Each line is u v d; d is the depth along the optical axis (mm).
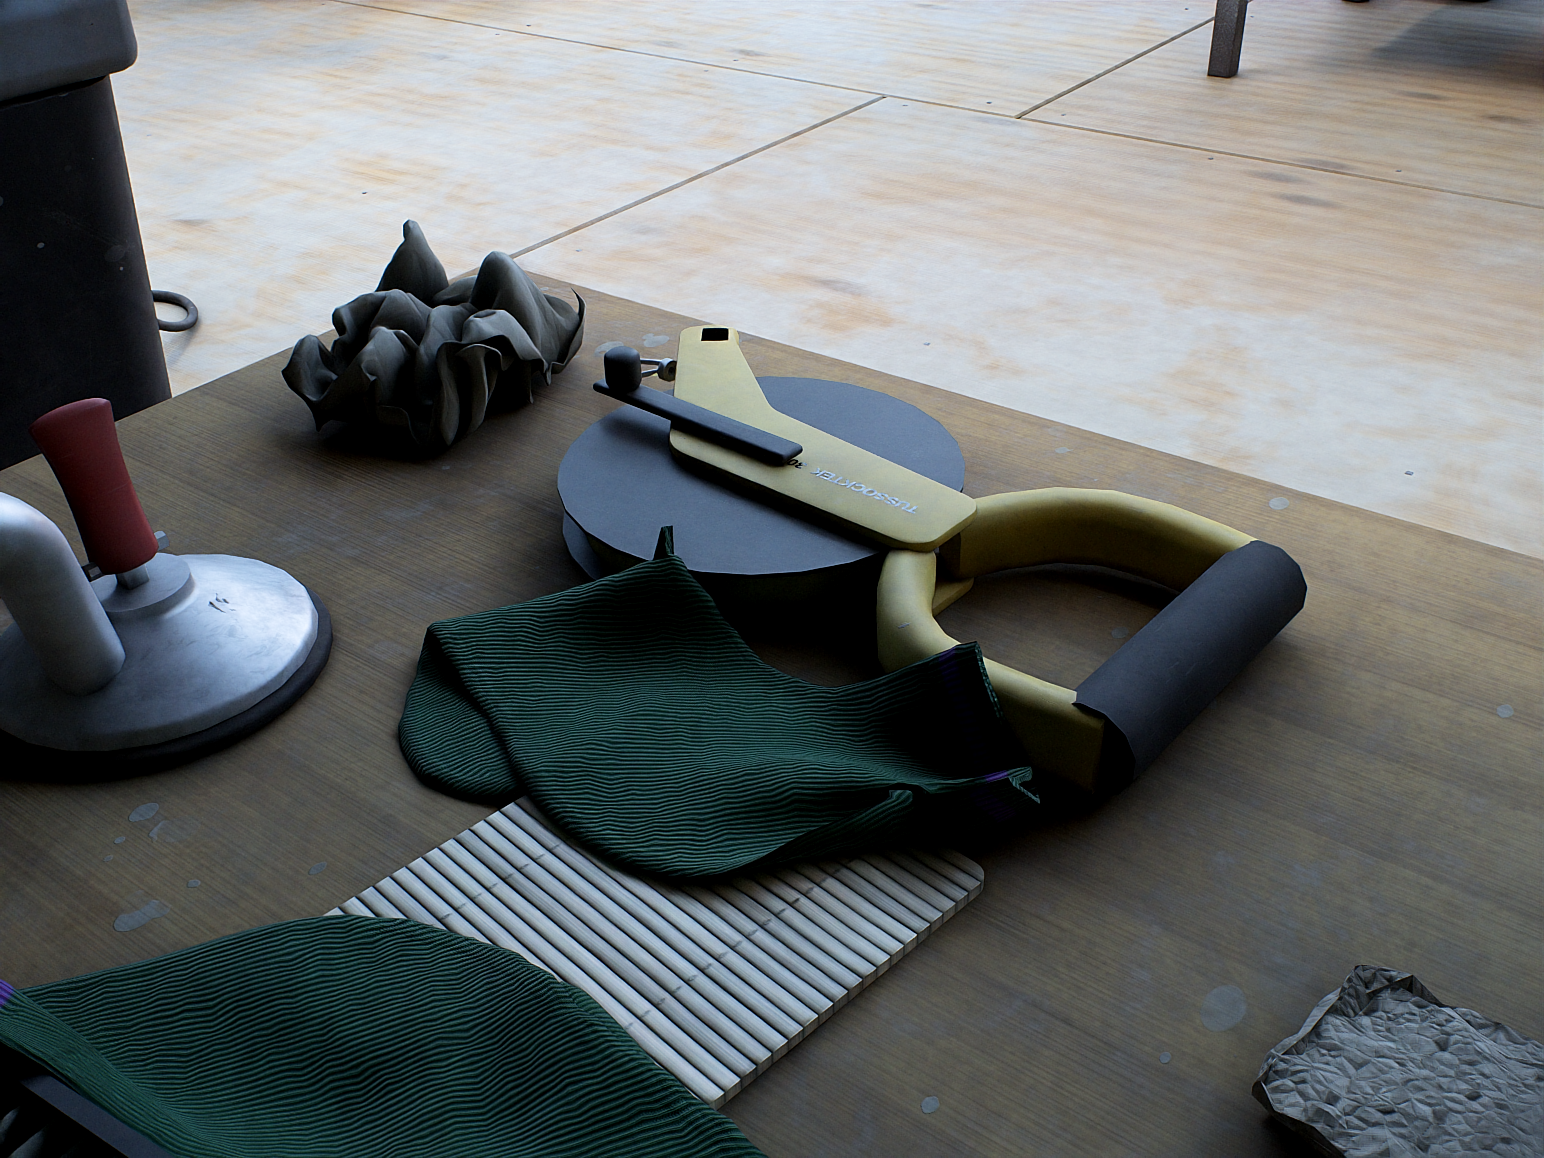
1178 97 1813
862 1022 382
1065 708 439
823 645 520
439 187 1597
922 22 2169
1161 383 1157
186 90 1954
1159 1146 349
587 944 401
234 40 2180
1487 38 2011
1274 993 386
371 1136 349
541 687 491
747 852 423
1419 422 1093
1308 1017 367
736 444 568
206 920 417
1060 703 440
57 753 470
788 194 1550
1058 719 438
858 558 515
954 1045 375
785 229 1464
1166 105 1785
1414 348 1199
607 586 510
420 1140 343
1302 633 519
